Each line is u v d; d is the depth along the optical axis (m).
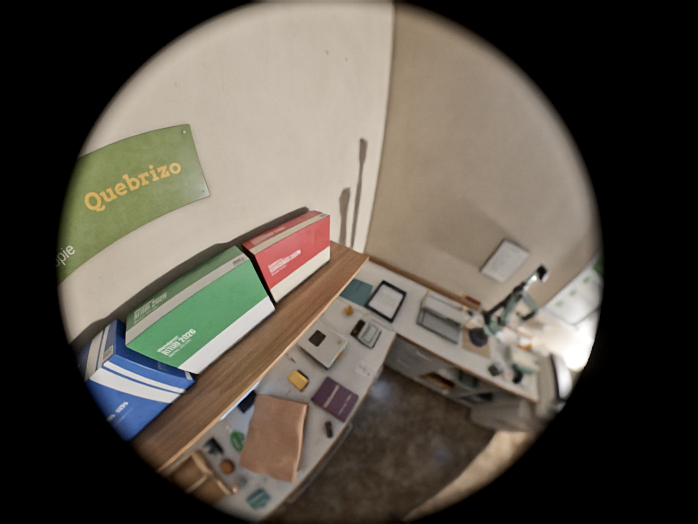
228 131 0.225
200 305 0.245
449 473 0.455
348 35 0.222
